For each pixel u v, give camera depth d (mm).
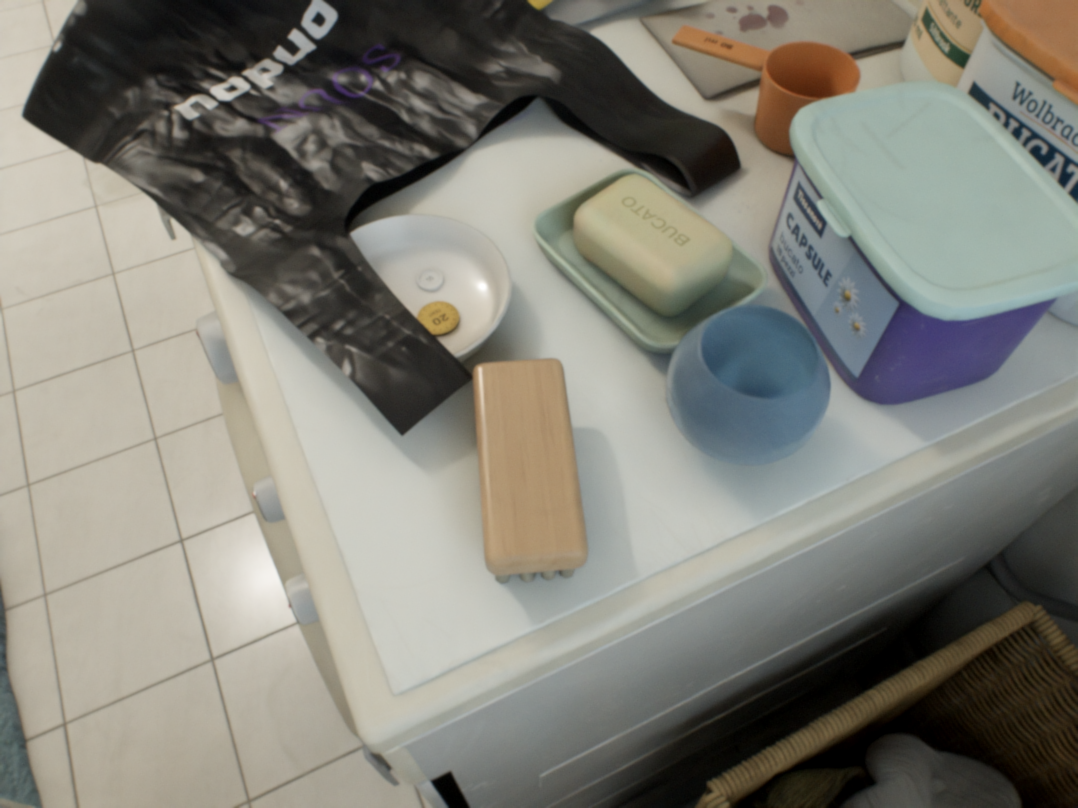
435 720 337
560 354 422
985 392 409
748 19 571
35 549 1278
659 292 410
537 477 343
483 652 340
